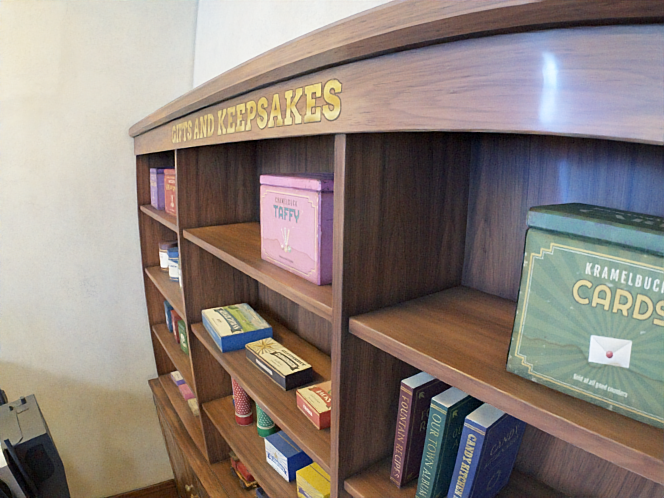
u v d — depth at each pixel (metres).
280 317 1.175
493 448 0.458
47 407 1.520
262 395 0.813
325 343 1.001
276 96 0.543
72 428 1.613
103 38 1.369
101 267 1.609
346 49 0.385
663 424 0.250
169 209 1.327
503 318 0.509
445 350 0.423
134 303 1.739
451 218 0.597
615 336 0.283
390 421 0.616
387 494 0.550
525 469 0.573
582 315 0.306
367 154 0.475
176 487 2.025
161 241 1.730
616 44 0.201
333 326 0.520
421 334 0.463
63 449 1.589
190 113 0.870
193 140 0.862
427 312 0.530
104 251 1.605
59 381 1.550
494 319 0.506
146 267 1.709
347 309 0.507
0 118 1.181
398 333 0.466
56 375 1.537
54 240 1.449
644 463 0.230
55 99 1.316
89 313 1.606
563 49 0.232
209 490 1.179
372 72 0.388
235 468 1.235
